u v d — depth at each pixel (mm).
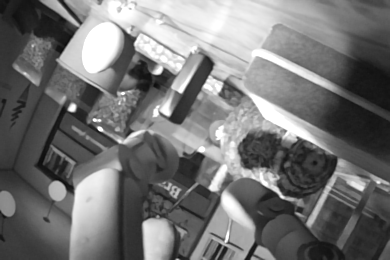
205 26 236
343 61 159
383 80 156
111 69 475
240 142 267
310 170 247
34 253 2762
